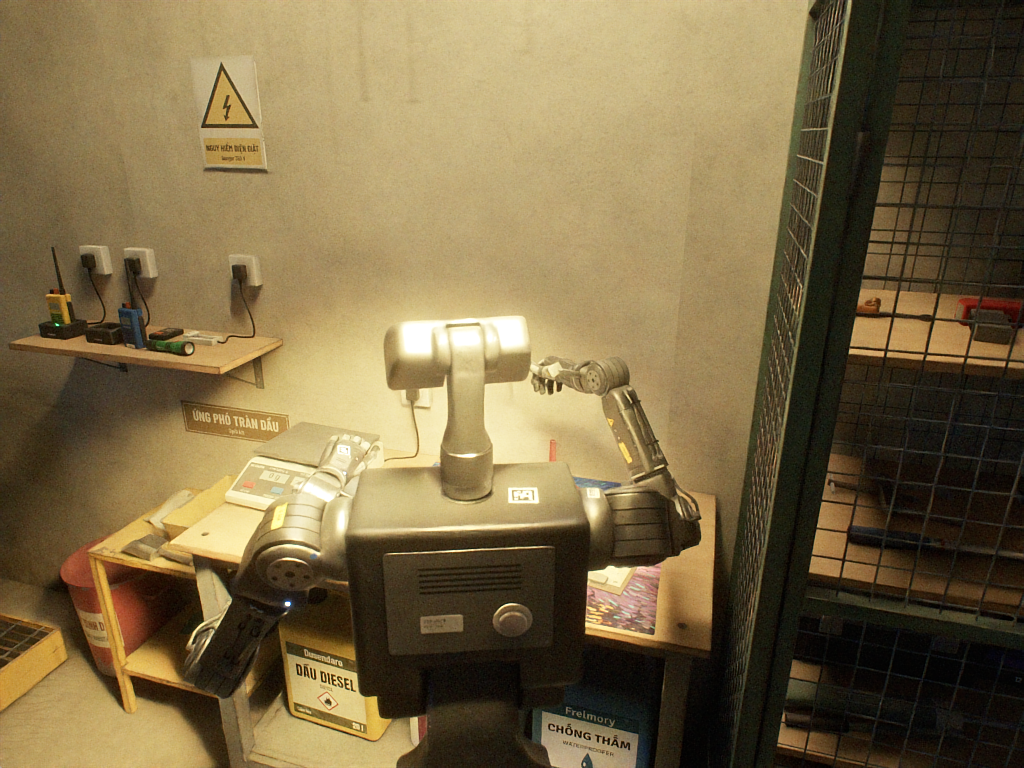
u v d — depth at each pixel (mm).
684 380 1721
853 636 1484
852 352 1058
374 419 2028
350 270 1888
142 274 2059
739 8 1427
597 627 1304
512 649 834
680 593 1402
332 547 829
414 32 1630
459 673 867
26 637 2266
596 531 859
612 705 1590
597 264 1687
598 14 1505
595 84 1554
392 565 776
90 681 2289
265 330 2035
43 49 1935
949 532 1313
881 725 1344
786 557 1097
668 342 1701
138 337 1900
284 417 2114
